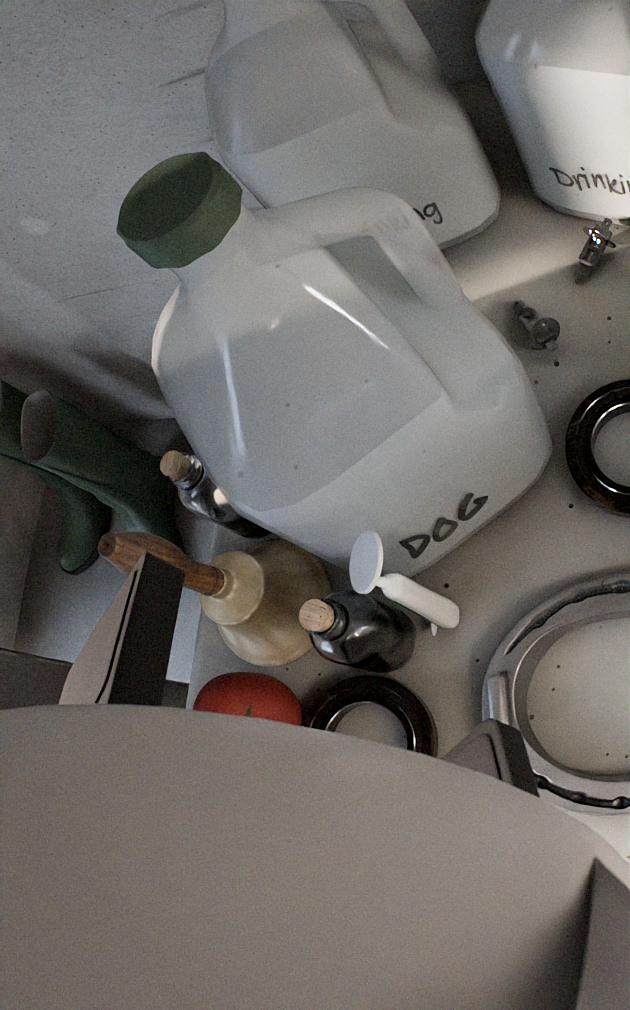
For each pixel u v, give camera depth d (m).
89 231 0.895
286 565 0.464
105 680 0.056
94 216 0.860
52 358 1.322
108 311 1.117
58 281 1.033
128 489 1.371
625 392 0.408
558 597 0.394
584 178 0.413
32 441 1.250
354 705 0.434
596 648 0.390
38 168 0.762
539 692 0.397
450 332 0.356
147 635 0.060
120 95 0.636
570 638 0.398
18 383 1.467
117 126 0.686
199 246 0.252
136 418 1.594
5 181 0.788
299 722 0.428
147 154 0.732
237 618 0.433
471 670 0.418
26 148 0.723
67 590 1.565
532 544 0.423
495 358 0.349
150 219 0.251
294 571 0.464
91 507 1.519
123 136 0.702
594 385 0.431
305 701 0.458
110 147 0.722
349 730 0.440
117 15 0.523
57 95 0.634
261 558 0.452
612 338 0.433
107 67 0.594
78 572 1.537
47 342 1.253
